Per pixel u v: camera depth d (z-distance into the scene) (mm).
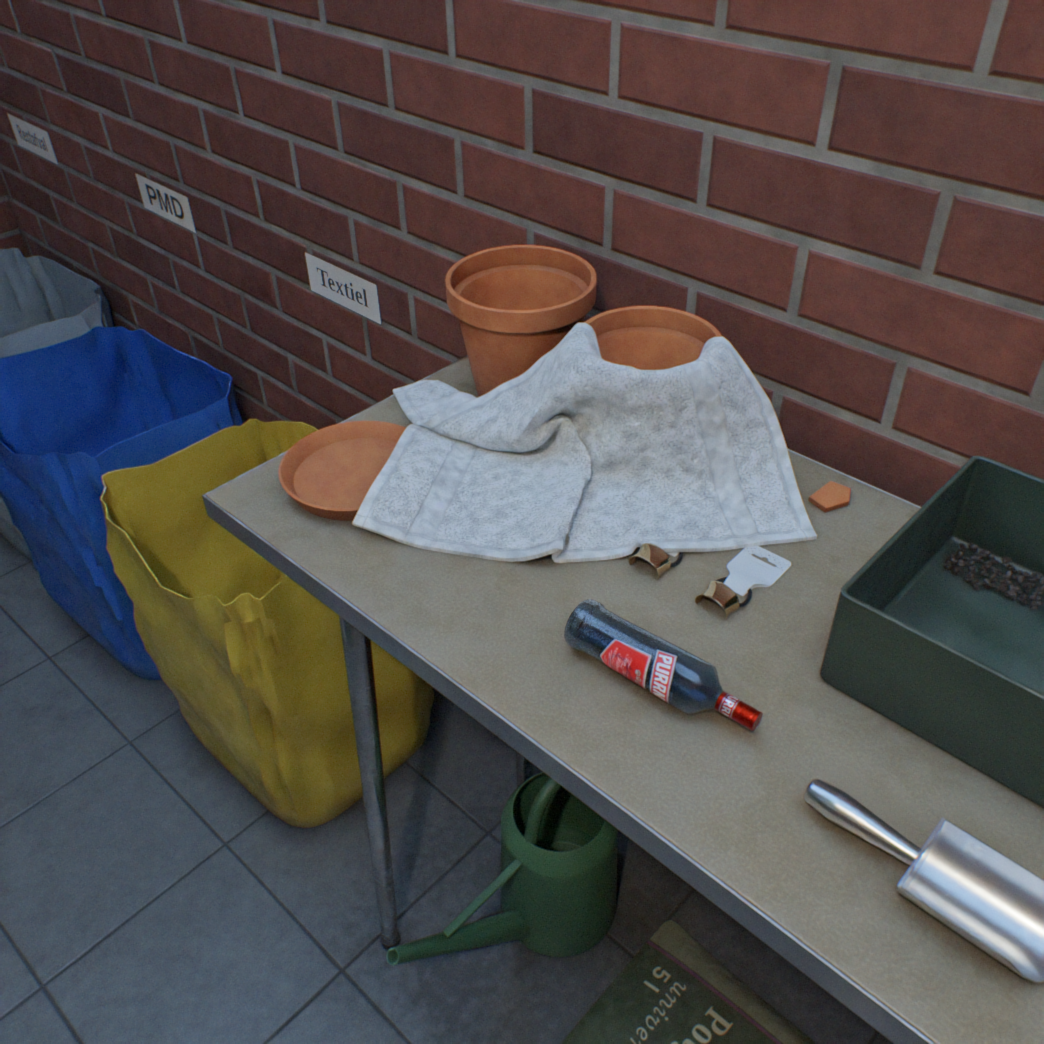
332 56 1190
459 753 1726
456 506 898
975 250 768
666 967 1365
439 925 1484
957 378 828
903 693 683
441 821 1621
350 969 1436
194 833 1614
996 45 694
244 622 1296
